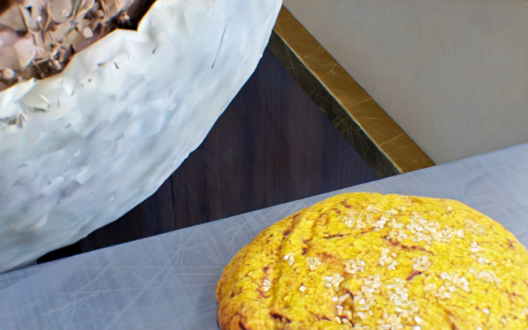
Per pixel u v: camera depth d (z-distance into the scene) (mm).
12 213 78
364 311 214
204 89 85
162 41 77
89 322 237
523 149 301
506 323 216
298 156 510
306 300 218
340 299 219
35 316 239
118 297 244
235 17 83
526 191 283
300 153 506
